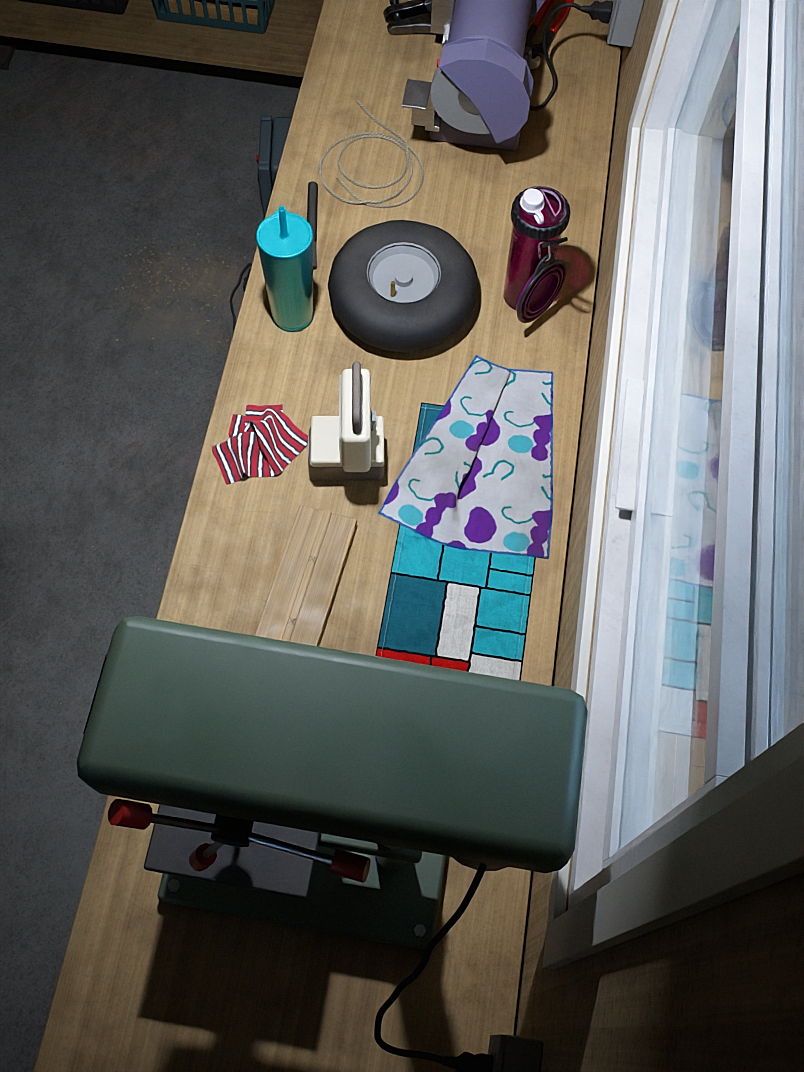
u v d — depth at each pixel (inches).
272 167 107.70
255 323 70.92
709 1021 23.38
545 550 64.48
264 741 35.73
